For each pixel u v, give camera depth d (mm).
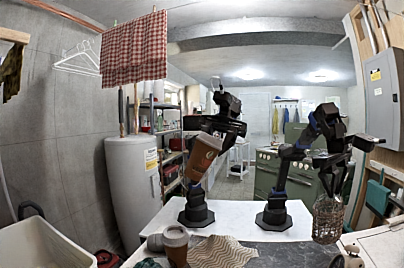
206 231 736
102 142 1404
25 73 682
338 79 3169
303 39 1317
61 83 971
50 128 904
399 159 538
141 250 444
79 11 976
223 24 1380
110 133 1506
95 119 1324
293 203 906
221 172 4063
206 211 831
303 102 4480
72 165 1078
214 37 1466
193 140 749
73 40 1010
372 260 219
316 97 4340
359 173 996
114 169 1180
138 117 1952
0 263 268
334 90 4115
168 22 1425
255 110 4976
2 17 412
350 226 978
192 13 1291
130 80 764
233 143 488
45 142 863
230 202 1026
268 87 4792
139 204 1217
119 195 1193
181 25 1501
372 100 735
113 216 1455
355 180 1044
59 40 888
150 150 1293
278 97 4553
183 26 1524
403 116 467
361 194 946
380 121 663
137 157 1203
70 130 1074
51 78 883
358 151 1042
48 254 557
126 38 743
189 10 1241
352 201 1033
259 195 2157
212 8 1213
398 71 453
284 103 4682
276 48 1999
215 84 4671
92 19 1146
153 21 685
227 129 537
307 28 1146
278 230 664
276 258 376
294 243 422
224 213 897
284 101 4677
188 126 2884
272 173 1935
